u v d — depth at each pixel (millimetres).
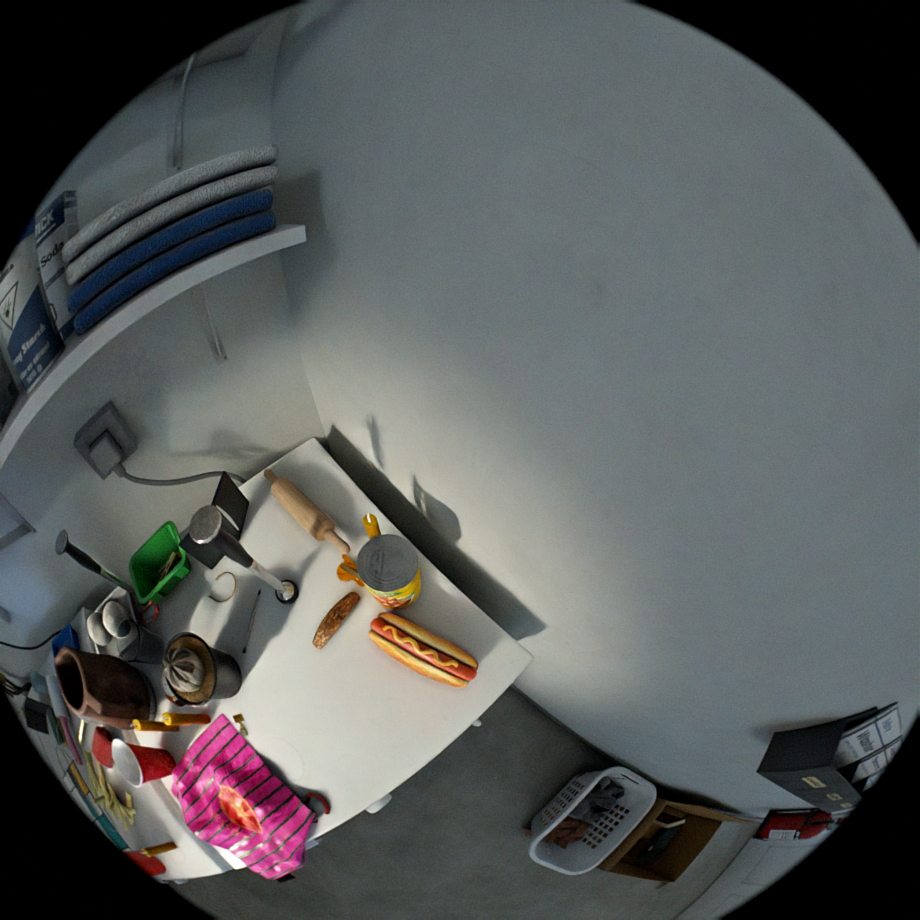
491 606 613
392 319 302
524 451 281
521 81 71
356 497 531
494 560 466
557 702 773
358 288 309
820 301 60
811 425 94
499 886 491
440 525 542
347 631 401
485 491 370
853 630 86
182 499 526
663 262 114
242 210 154
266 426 627
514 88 78
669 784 626
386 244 237
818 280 55
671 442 172
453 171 148
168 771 164
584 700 590
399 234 219
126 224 76
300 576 438
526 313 195
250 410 568
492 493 361
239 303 405
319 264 334
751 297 90
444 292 232
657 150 71
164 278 144
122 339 254
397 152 156
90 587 338
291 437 707
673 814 657
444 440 370
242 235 173
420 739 324
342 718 326
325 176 217
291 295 457
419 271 234
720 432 143
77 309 80
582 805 689
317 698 337
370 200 210
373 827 673
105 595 387
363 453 629
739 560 168
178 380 392
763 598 160
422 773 867
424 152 146
